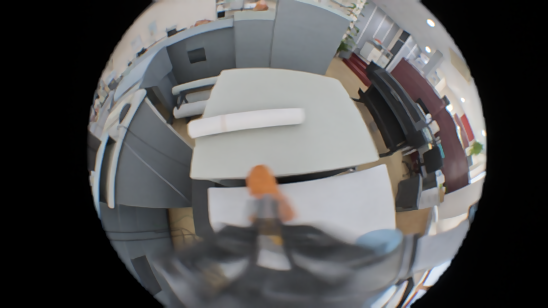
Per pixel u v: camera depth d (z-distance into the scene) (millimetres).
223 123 233
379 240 105
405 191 1097
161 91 673
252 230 54
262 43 958
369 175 358
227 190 258
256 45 969
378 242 101
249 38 858
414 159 1693
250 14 563
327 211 282
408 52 1654
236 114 245
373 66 1124
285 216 76
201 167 220
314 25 759
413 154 1728
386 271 52
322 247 58
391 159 1555
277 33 856
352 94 2088
